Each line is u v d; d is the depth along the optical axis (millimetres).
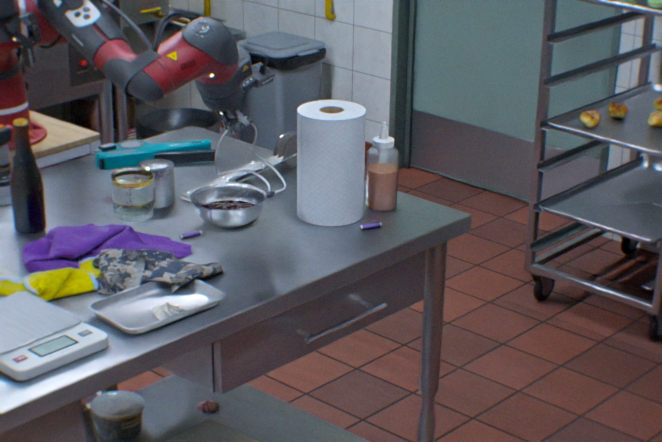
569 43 4572
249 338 2240
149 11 4683
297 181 2530
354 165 2478
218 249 2405
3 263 2331
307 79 5125
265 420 3053
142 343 2062
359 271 2374
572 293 4207
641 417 3494
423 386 2740
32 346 1999
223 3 5566
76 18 2272
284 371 3708
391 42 5010
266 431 3008
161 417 3055
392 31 4987
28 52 2351
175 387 3187
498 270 4364
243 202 2551
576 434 3412
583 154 4035
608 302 4148
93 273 2278
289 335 2317
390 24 4988
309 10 5246
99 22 2265
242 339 2227
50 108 5201
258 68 2469
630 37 4313
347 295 2404
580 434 3412
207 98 2386
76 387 1951
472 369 3734
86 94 4294
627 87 4382
